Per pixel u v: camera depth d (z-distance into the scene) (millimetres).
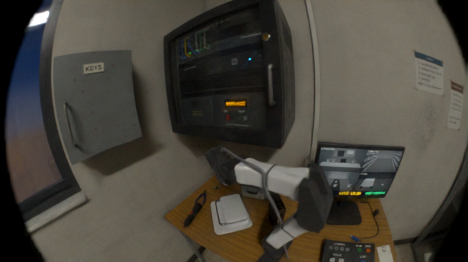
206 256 876
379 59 387
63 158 220
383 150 356
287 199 698
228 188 844
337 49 493
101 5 208
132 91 385
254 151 898
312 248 378
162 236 590
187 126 573
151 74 536
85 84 226
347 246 304
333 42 490
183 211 643
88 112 249
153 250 510
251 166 318
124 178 445
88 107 247
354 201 547
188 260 752
